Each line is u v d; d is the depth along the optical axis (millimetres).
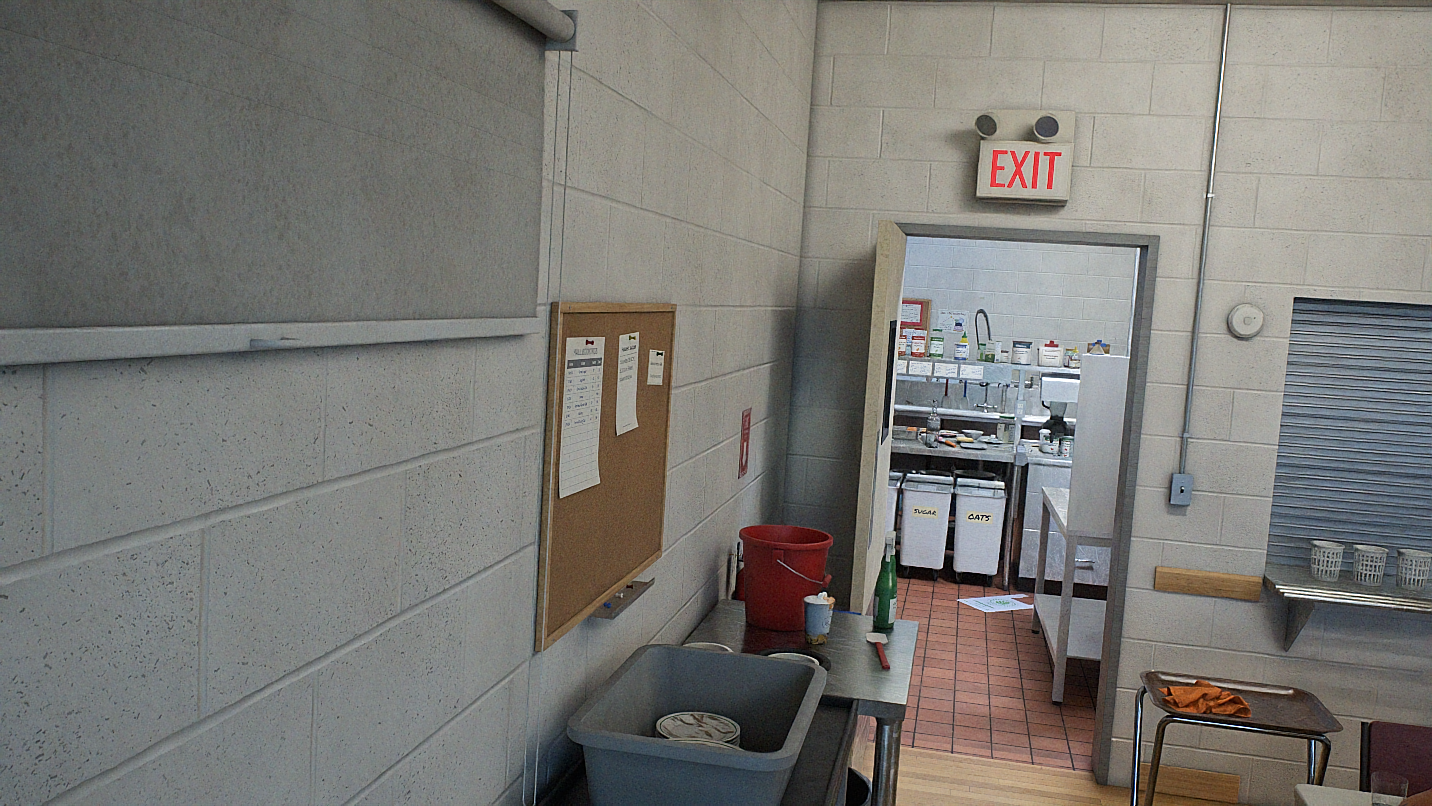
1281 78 4305
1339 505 4597
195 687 1107
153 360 1013
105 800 998
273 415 1196
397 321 1387
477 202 1599
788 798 2151
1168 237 4428
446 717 1679
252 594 1185
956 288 10853
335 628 1353
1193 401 4455
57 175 868
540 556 2000
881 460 4281
